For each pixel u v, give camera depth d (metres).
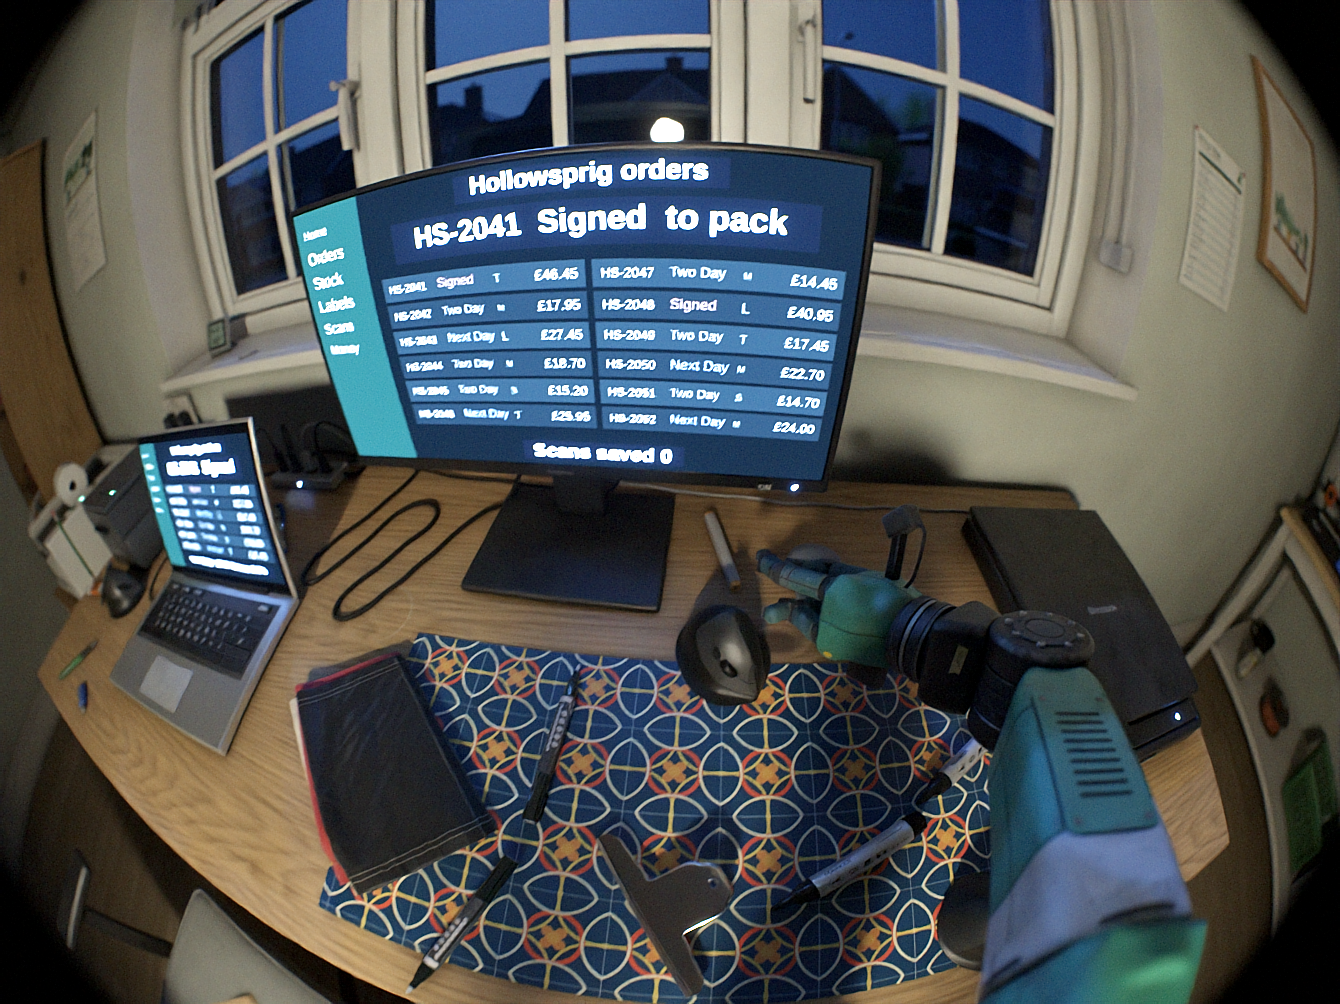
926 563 0.514
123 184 0.345
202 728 0.293
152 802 0.211
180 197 0.510
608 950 0.222
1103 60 0.282
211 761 0.281
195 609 0.412
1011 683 0.199
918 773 0.318
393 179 0.307
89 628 0.350
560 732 0.357
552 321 0.382
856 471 0.674
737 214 0.313
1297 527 0.424
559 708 0.374
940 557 0.521
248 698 0.344
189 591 0.431
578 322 0.381
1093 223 0.489
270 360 0.584
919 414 0.605
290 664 0.396
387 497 0.618
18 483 0.547
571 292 0.365
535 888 0.259
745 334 0.372
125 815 0.514
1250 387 0.420
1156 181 0.308
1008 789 0.138
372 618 0.457
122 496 0.420
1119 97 0.289
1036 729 0.141
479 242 0.342
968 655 0.236
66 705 0.230
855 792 0.314
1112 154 0.380
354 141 0.544
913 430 0.622
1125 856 0.061
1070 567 0.426
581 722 0.377
